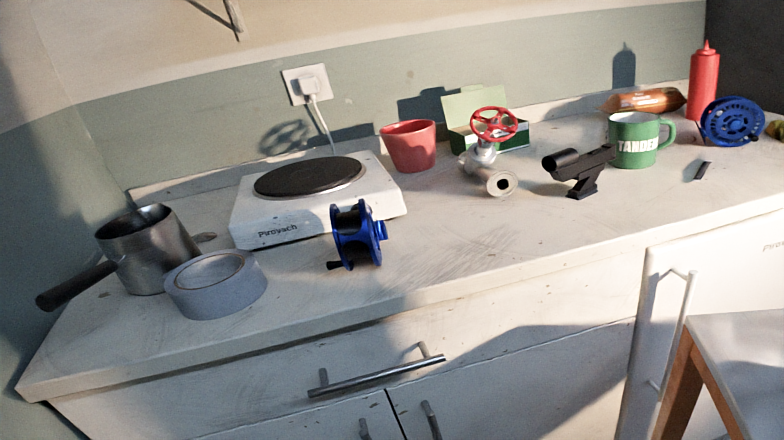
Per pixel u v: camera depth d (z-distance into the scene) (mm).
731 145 753
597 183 694
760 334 435
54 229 640
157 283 564
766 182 617
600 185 686
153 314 533
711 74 850
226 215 800
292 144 956
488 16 914
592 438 853
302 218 633
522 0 913
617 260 589
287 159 955
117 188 893
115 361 457
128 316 536
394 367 536
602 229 564
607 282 607
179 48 797
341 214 531
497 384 668
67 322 542
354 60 896
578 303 615
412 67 933
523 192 703
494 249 558
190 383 514
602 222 581
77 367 454
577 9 952
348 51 883
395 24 878
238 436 586
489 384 662
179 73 821
